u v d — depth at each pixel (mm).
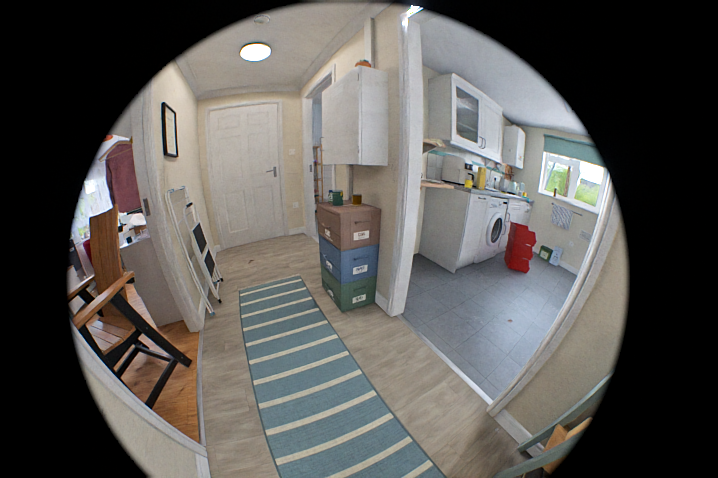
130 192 896
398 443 740
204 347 1194
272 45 948
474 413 813
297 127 2351
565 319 447
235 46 824
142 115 528
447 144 1889
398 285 1395
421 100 821
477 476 522
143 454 270
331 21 724
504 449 594
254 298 1710
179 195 1243
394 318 1514
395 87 831
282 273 2086
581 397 362
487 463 562
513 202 2175
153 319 1252
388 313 1541
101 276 634
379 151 1076
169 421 680
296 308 1609
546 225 2488
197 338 1256
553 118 1371
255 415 844
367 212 1270
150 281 1137
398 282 1381
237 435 728
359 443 752
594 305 347
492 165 2476
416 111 848
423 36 822
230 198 2427
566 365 442
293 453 694
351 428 822
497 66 919
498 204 1985
